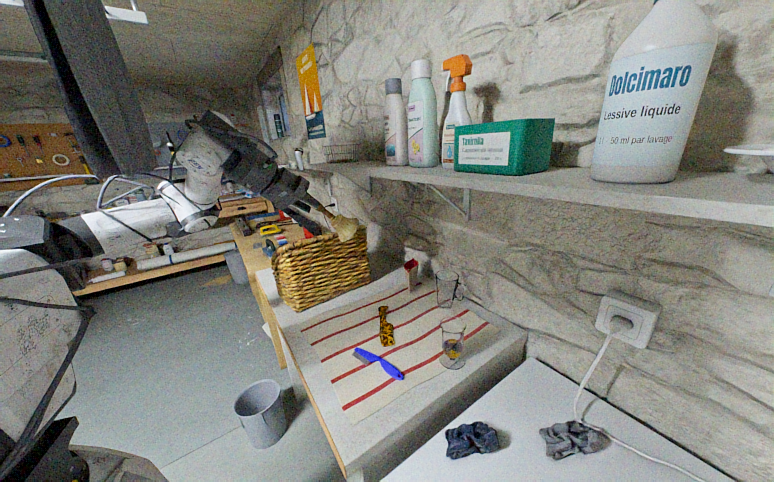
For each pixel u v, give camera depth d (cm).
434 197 100.2
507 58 65.8
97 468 55.6
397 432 56.0
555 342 74.3
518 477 50.5
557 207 64.9
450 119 66.1
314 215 232.7
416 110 73.2
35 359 39.7
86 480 51.9
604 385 66.2
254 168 56.4
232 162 54.8
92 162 41.8
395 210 124.4
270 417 134.7
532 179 46.5
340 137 152.7
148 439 147.8
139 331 240.5
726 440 50.3
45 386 42.1
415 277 105.5
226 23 178.3
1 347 35.2
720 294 46.3
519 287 79.4
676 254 49.6
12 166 267.8
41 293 41.6
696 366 51.2
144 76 283.2
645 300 54.7
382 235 140.8
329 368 71.3
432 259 110.6
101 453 55.0
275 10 165.5
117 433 152.1
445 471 52.1
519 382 69.9
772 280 41.4
